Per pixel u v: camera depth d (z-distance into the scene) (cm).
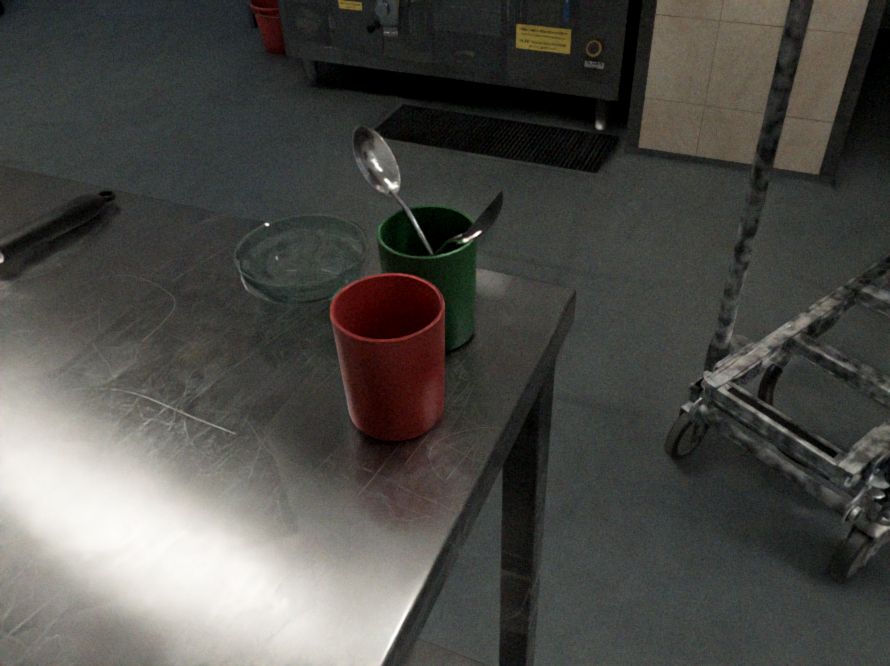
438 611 145.3
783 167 262.5
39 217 80.8
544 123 305.0
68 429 61.4
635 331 206.2
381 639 47.1
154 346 69.0
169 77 353.1
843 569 141.5
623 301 216.3
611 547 155.0
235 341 69.2
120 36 397.8
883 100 312.7
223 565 51.4
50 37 399.6
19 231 78.7
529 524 87.9
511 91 330.1
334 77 347.6
